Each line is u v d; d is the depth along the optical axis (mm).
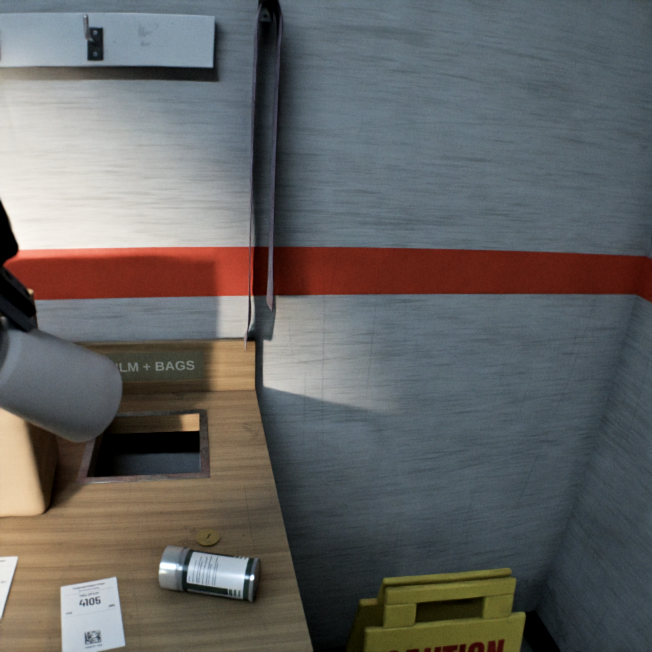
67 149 749
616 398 1147
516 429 1146
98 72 718
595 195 970
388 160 863
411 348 1009
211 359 908
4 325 275
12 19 646
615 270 1045
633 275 1061
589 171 948
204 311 894
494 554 1295
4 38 652
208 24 709
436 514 1192
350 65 792
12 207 760
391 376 1023
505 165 909
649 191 993
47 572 546
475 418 1108
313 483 1081
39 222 779
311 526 1125
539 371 1099
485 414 1110
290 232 875
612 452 1158
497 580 903
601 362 1130
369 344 986
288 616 531
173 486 700
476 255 963
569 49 851
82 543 591
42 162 747
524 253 984
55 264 808
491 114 869
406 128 849
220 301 893
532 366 1090
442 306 989
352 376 1004
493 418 1119
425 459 1121
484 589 898
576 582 1268
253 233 862
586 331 1088
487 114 868
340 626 1276
